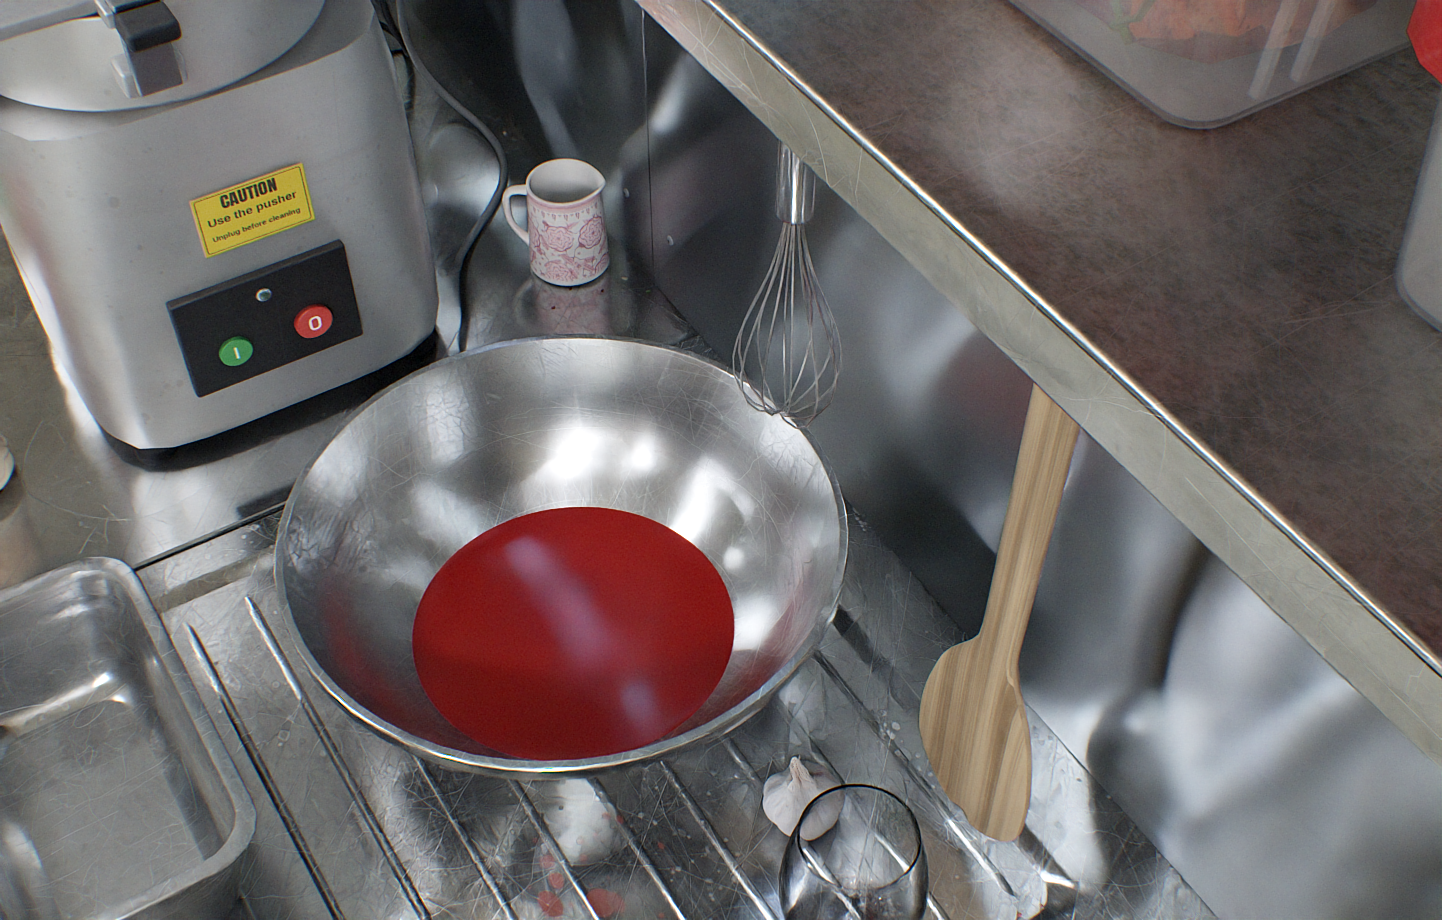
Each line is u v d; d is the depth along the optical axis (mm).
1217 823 1017
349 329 1302
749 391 1188
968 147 505
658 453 1243
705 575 1213
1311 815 930
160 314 1212
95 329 1208
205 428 1301
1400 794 856
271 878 1091
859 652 1203
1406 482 418
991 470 1080
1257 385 440
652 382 1225
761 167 1186
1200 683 972
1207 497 431
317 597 1114
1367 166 498
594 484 1254
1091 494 991
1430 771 829
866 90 523
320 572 1129
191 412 1284
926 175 496
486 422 1233
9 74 1098
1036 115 515
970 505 1122
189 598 1237
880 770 1141
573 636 1178
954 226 484
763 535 1194
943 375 1084
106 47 1073
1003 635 946
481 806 1125
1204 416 433
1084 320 456
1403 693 396
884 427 1184
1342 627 406
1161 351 448
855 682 1188
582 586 1207
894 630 1208
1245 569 430
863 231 1098
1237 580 902
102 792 1129
